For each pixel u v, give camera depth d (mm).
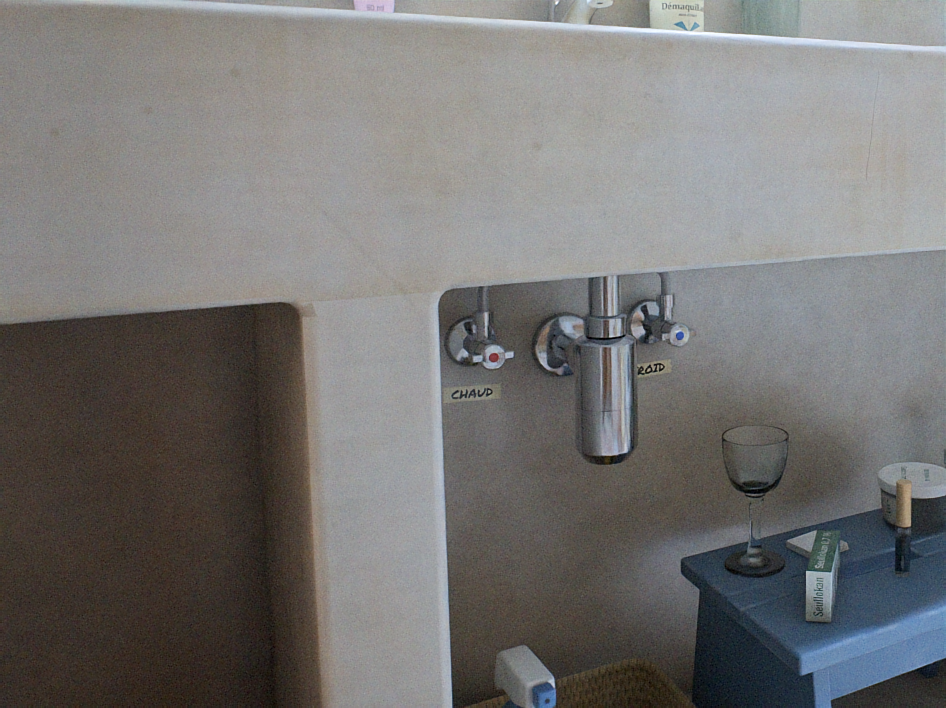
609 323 957
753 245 735
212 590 920
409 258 604
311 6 918
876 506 1347
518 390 1061
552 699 757
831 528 1153
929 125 815
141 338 871
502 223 633
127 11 515
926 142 815
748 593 990
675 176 695
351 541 602
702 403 1185
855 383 1307
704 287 1171
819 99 754
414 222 604
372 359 598
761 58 723
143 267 530
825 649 888
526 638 1093
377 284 595
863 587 1005
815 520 1294
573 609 1121
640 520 1156
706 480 1199
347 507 598
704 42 698
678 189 698
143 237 528
